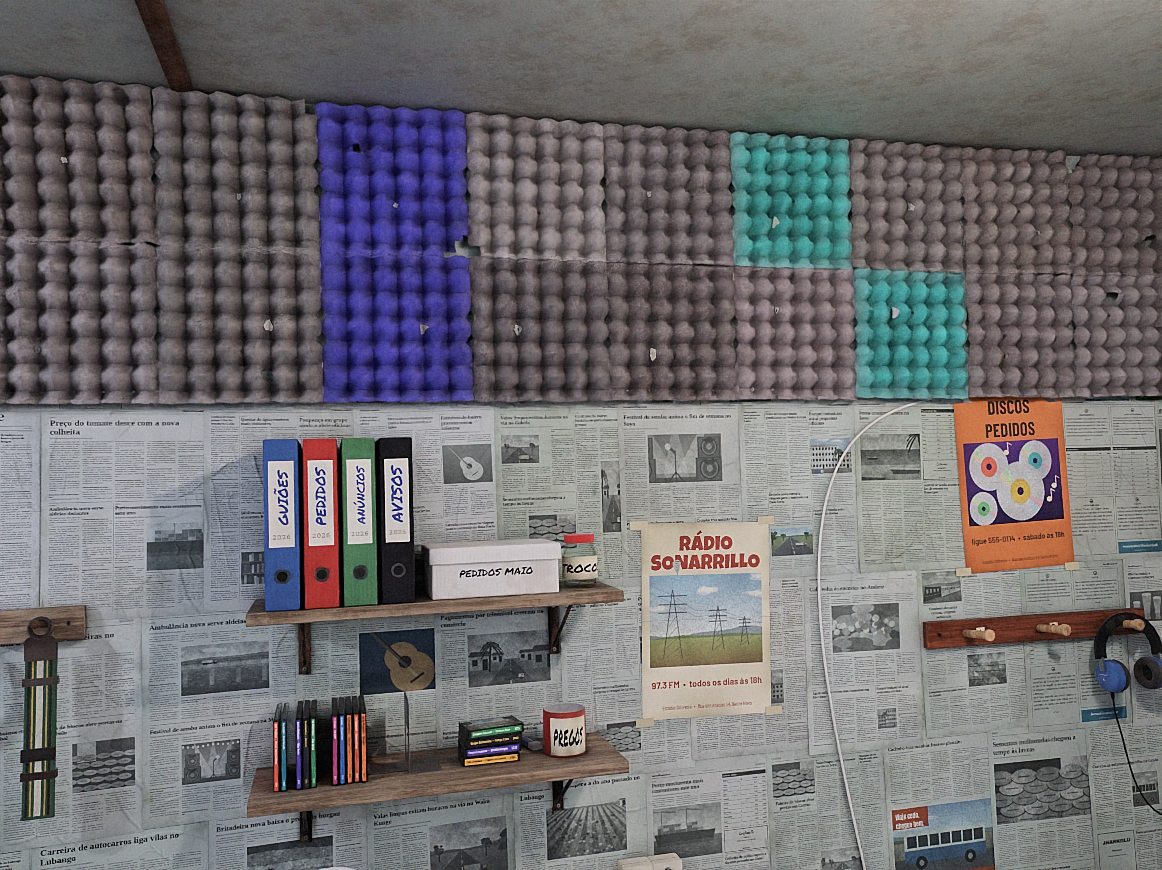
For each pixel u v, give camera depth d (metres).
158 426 1.829
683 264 2.083
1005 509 2.303
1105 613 2.343
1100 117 2.144
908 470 2.242
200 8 1.541
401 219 1.947
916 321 2.241
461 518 1.967
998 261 2.316
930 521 2.251
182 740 1.814
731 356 2.093
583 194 2.040
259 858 1.840
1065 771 2.313
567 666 2.011
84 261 1.773
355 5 1.539
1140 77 1.934
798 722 2.142
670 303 2.099
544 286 2.001
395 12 1.563
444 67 1.771
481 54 1.722
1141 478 2.410
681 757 2.068
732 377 2.092
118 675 1.793
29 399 1.750
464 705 1.952
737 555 2.120
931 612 2.241
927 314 2.224
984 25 1.678
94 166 1.794
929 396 2.226
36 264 1.766
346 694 1.895
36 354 1.759
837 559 2.185
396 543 1.722
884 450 2.228
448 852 1.931
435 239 1.945
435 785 1.716
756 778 2.111
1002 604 2.291
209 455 1.849
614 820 2.023
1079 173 2.349
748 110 2.022
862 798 2.174
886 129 2.163
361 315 1.910
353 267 1.908
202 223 1.829
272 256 1.875
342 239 1.919
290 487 1.679
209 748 1.826
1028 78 1.913
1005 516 2.303
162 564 1.818
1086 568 2.357
